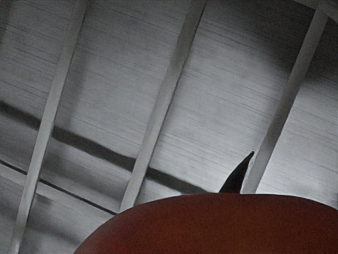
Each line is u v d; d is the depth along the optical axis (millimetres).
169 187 182
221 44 166
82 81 180
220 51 167
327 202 170
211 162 176
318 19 135
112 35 174
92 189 189
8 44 183
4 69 186
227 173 176
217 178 177
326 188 169
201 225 64
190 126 175
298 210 67
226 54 167
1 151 194
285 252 60
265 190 174
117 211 189
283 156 170
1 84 187
